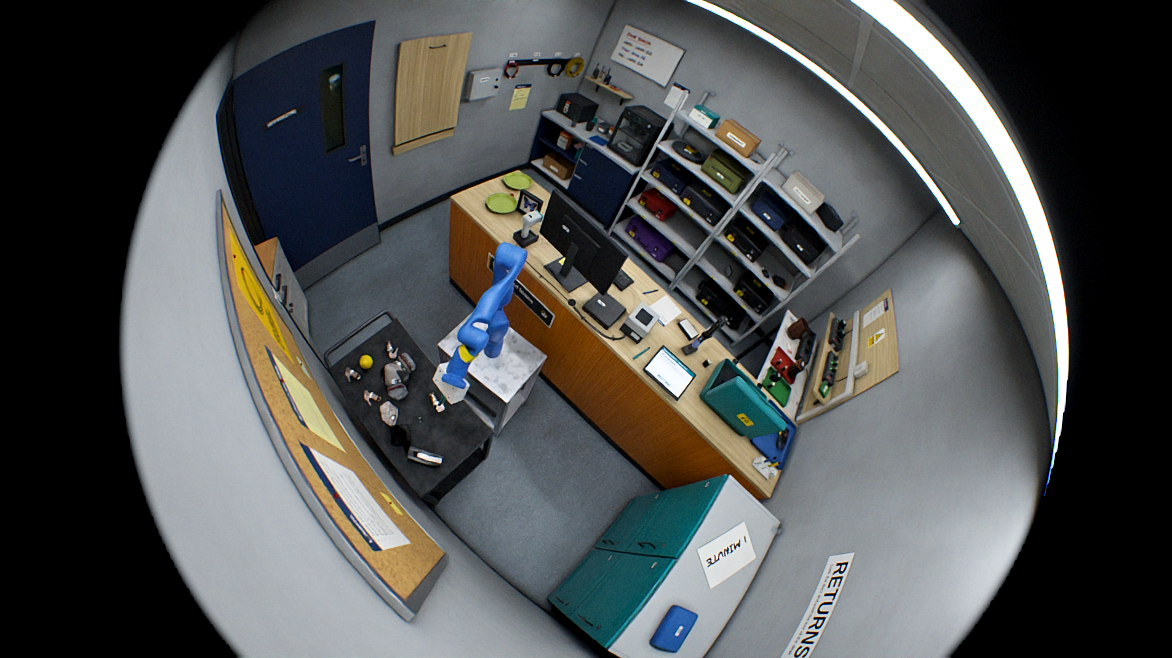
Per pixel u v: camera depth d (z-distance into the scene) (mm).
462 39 1667
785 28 764
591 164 3248
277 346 593
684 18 2045
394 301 2459
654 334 1943
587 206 3694
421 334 2419
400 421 1352
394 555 415
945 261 1301
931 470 743
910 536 640
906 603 433
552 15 2022
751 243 2730
